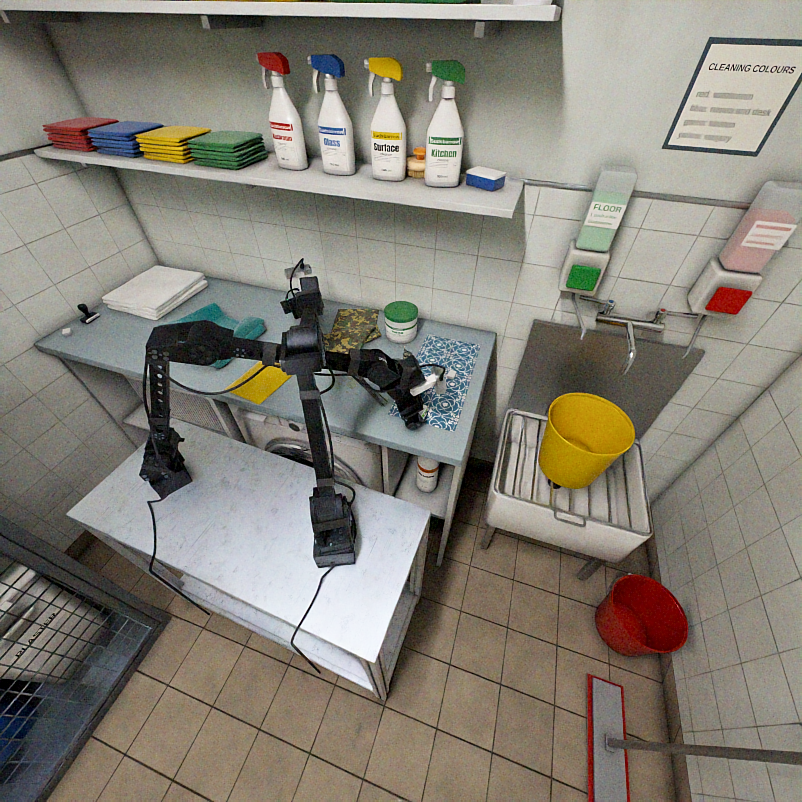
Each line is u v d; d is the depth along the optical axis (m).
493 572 1.703
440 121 0.912
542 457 1.396
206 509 1.046
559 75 0.900
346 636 0.837
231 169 1.099
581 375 1.441
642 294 1.183
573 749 1.295
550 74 0.904
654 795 1.220
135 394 1.788
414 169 1.051
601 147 0.968
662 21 0.793
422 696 1.390
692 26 0.785
